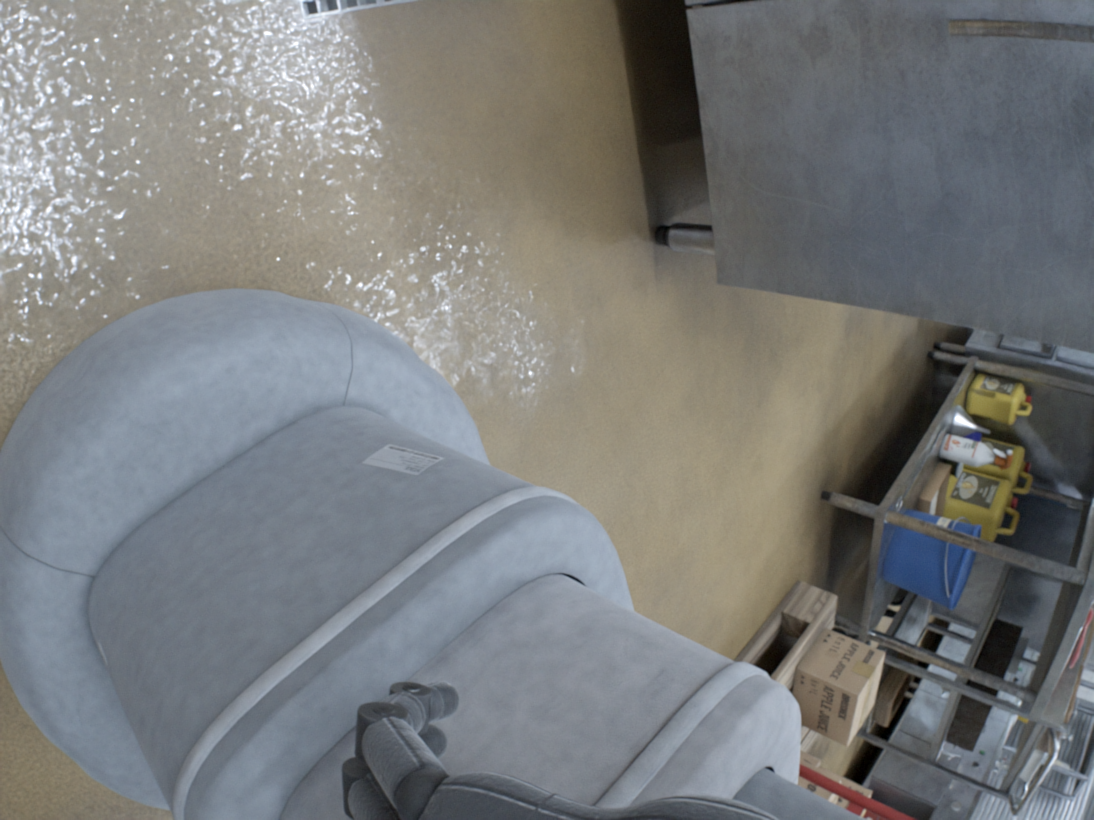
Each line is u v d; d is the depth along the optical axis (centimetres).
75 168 50.9
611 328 111.7
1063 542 248.5
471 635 36.9
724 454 150.2
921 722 404.7
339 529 41.3
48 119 47.7
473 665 35.0
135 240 57.1
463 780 15.8
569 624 36.7
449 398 69.2
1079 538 225.3
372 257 77.2
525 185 91.4
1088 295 65.1
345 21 66.5
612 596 47.2
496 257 90.9
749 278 99.0
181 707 31.9
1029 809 380.5
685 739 28.8
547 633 36.2
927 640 496.6
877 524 191.7
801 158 83.9
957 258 75.3
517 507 40.7
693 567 152.4
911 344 245.8
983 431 231.0
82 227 52.9
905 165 74.5
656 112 107.5
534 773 28.8
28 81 45.2
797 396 172.9
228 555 41.3
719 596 166.8
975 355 257.7
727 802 13.9
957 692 208.0
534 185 92.6
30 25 43.5
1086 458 237.9
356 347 59.8
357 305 77.3
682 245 110.5
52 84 46.9
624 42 98.3
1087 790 374.1
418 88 75.6
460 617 36.7
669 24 104.7
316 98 66.9
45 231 50.3
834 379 190.3
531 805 14.8
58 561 42.5
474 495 42.3
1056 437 244.9
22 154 46.8
